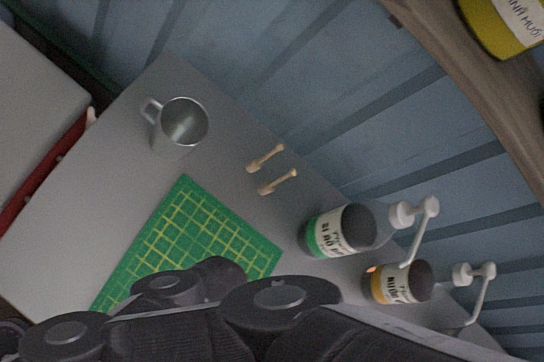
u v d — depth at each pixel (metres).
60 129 0.830
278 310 0.068
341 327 0.057
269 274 0.681
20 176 0.764
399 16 0.291
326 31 0.627
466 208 0.793
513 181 0.661
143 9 0.777
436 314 0.866
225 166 0.690
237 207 0.683
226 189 0.681
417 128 0.699
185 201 0.638
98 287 0.546
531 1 0.253
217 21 0.720
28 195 0.903
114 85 1.067
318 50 0.670
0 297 1.084
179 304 0.116
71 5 0.865
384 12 0.542
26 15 0.962
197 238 0.634
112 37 0.917
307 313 0.063
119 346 0.062
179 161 0.651
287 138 0.955
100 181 0.581
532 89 0.384
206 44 0.788
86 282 0.538
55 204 0.539
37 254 0.511
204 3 0.716
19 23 1.080
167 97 0.665
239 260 0.660
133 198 0.601
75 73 1.144
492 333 1.185
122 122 0.617
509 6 0.271
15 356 0.058
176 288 0.120
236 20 0.697
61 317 0.072
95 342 0.062
